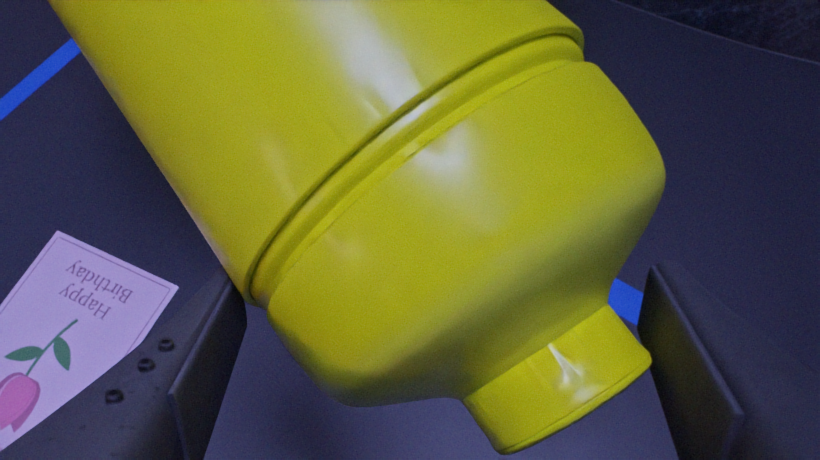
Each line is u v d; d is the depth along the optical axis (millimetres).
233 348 141
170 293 505
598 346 114
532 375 115
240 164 115
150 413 105
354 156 105
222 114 115
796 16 466
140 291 511
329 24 105
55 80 626
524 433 118
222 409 460
